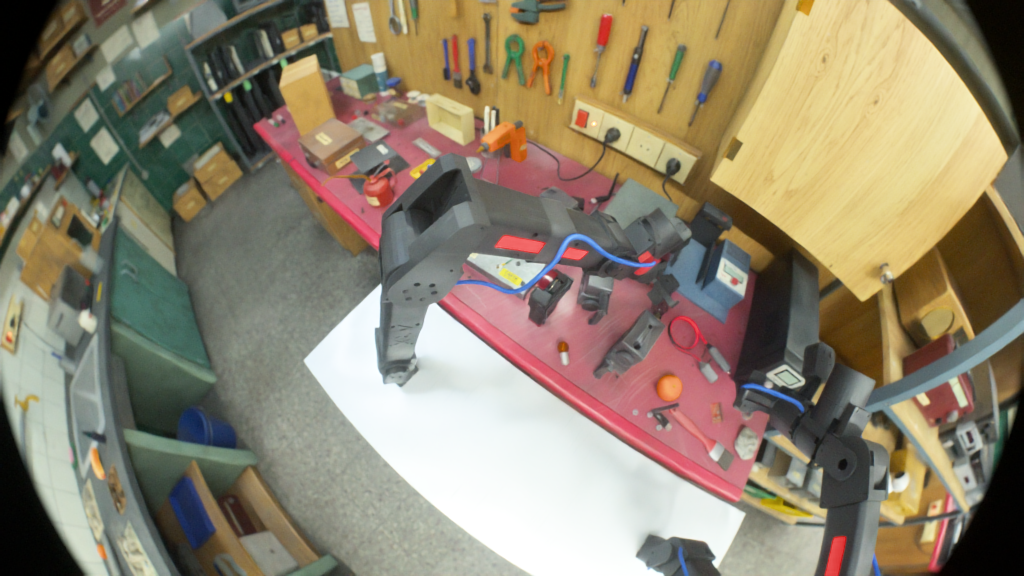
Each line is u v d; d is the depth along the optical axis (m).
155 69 0.969
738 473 0.407
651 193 0.678
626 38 0.518
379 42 0.989
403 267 0.222
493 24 0.680
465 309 0.601
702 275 0.612
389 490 1.014
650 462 0.449
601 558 0.351
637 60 0.527
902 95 0.112
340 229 1.454
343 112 1.052
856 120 0.193
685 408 0.493
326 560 0.734
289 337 1.359
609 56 0.576
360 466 1.057
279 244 1.696
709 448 0.436
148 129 1.118
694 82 0.494
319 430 1.121
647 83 0.568
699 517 0.376
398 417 0.486
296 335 1.370
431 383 0.526
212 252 1.638
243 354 1.268
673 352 0.558
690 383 0.521
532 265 0.630
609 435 0.481
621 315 0.603
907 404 0.173
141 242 1.087
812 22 0.163
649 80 0.559
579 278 0.650
